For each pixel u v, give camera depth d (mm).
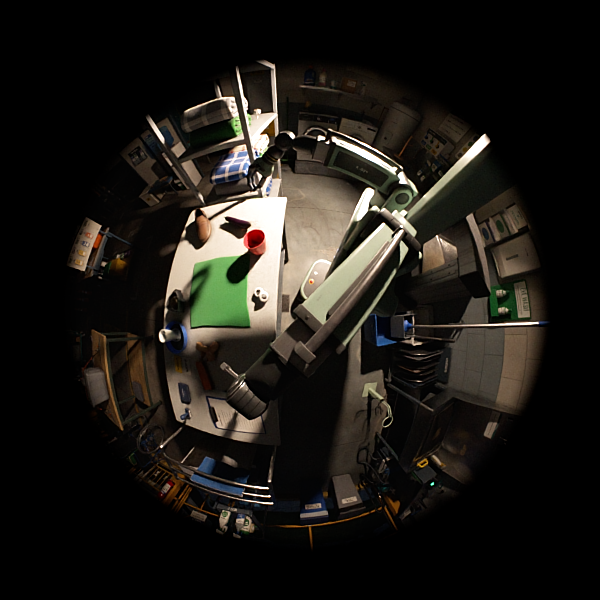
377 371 1431
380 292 185
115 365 955
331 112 780
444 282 221
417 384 974
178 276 547
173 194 1570
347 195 1772
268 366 160
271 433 481
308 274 1246
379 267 158
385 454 1031
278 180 1154
